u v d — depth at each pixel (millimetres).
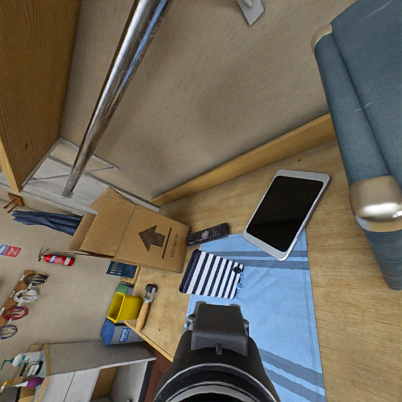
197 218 665
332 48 121
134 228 505
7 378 1383
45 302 1622
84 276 1872
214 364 80
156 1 137
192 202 745
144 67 362
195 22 286
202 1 264
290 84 346
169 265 563
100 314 1900
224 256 486
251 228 451
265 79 345
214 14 274
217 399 72
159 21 151
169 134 520
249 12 262
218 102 404
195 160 611
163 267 546
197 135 506
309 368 267
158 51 332
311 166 414
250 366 83
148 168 708
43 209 1653
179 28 296
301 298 313
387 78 84
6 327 1405
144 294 704
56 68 330
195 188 720
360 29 109
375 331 237
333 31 128
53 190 590
